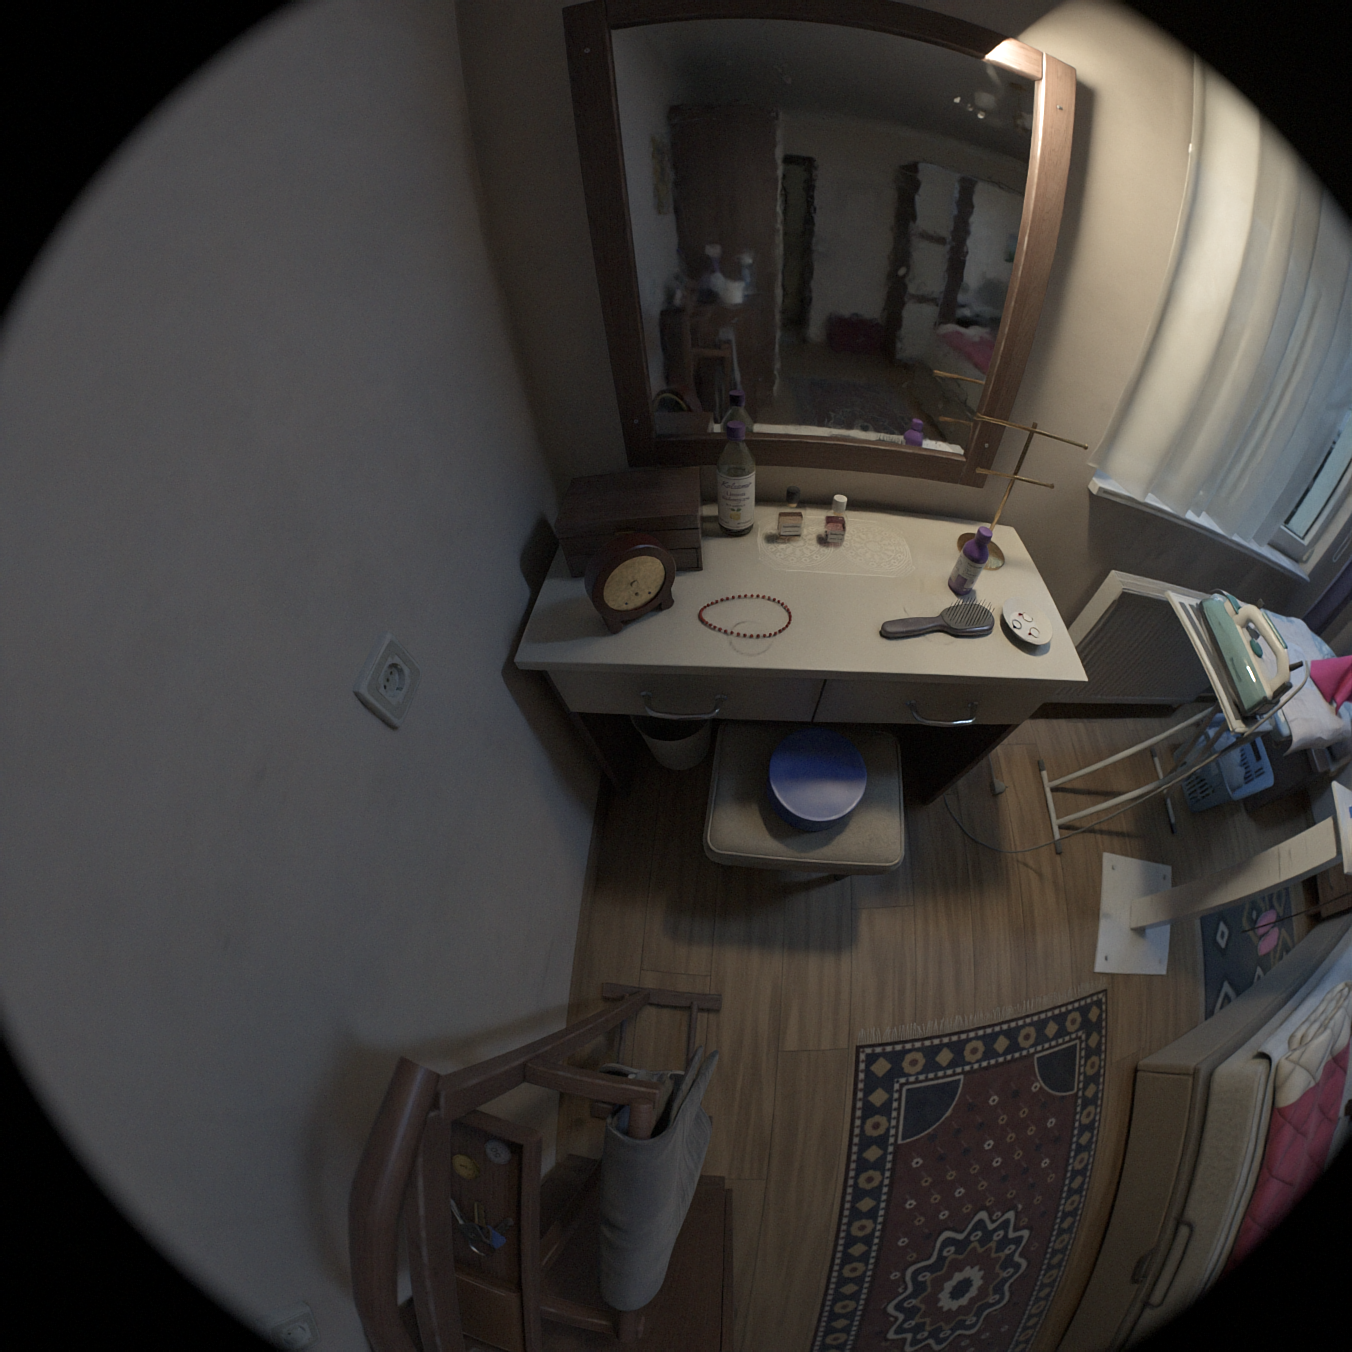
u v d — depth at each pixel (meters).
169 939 0.120
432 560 0.501
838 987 0.981
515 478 0.695
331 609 0.339
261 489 0.229
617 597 0.638
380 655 0.403
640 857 1.218
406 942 0.418
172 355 0.096
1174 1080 0.406
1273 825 0.878
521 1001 0.694
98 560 0.088
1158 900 0.808
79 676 0.080
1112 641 0.972
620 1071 0.792
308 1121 0.168
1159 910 0.785
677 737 1.425
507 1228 0.148
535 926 0.801
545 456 0.800
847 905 1.107
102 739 0.098
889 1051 0.856
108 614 0.103
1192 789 1.054
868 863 0.790
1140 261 0.272
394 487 0.407
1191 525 0.644
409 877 0.448
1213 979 0.652
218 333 0.128
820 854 0.804
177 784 0.163
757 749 0.918
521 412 0.674
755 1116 0.790
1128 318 0.374
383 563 0.410
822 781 0.793
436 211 0.298
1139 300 0.334
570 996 0.940
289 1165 0.111
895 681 0.666
